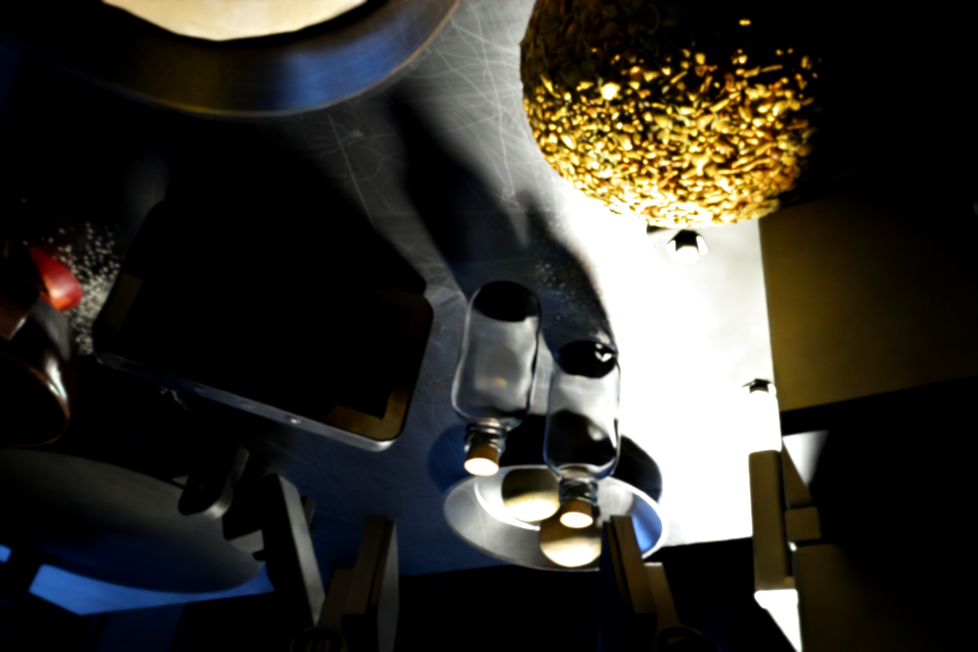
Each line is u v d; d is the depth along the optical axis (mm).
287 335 409
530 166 374
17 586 674
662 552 1884
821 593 256
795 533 271
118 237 442
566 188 381
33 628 2957
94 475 540
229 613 2603
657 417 517
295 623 452
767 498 327
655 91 238
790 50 230
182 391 555
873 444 224
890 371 289
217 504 504
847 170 348
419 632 2840
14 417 479
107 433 549
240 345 397
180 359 382
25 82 368
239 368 393
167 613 2508
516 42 326
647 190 262
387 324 433
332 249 431
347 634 178
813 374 303
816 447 228
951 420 212
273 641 2558
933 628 235
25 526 620
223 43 339
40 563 688
